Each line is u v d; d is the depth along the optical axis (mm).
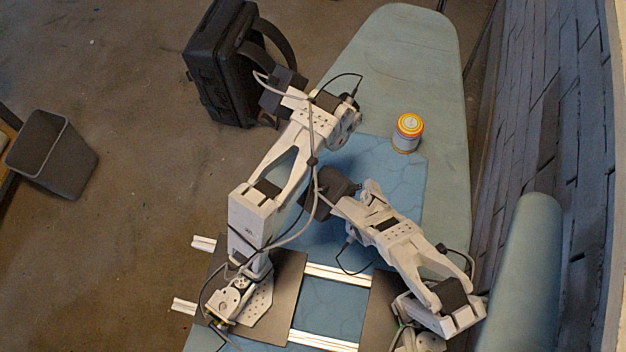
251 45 1471
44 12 2290
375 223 561
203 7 2208
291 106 574
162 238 1691
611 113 644
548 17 1147
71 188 1690
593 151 688
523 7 1499
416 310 478
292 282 676
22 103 2006
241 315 642
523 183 1047
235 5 1503
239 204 470
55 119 1608
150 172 1813
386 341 634
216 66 1478
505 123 1403
